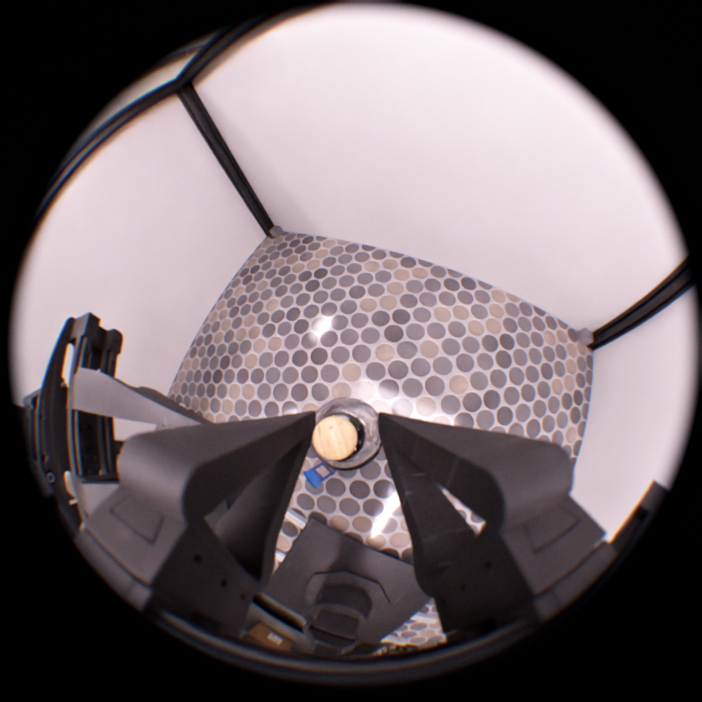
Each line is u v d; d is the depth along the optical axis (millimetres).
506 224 316
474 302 491
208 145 332
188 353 623
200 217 468
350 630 142
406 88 155
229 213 556
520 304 462
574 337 391
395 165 327
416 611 207
